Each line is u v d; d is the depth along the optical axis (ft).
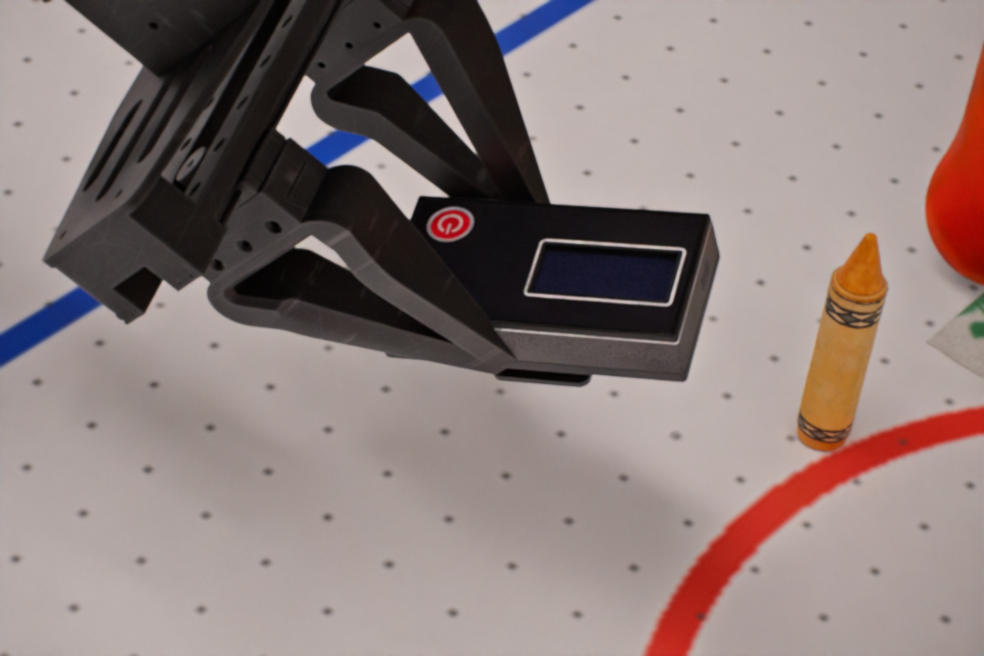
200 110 1.791
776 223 2.767
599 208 2.065
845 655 2.328
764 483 2.480
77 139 2.788
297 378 2.540
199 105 1.791
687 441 2.514
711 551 2.410
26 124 2.800
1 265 2.631
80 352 2.545
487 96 2.045
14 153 2.763
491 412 2.525
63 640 2.276
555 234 2.057
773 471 2.492
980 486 2.497
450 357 2.024
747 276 2.700
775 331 2.640
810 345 2.629
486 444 2.492
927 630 2.357
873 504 2.469
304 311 1.962
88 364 2.534
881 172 2.844
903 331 2.654
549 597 2.353
